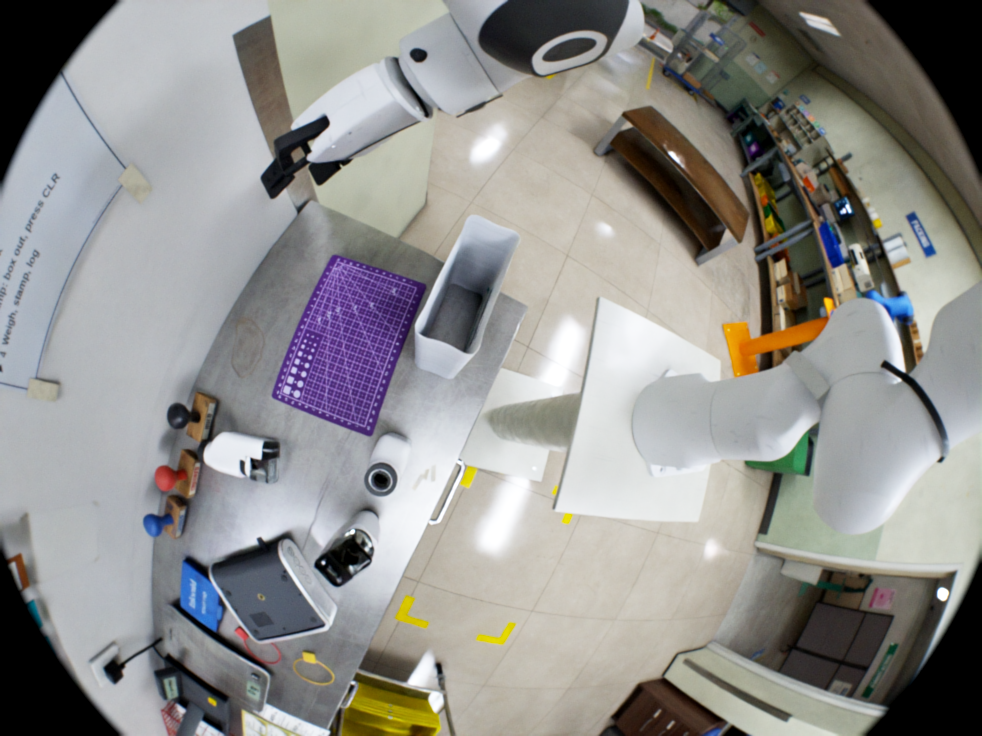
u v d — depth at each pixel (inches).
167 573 7.81
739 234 58.29
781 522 59.91
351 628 10.95
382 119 7.04
